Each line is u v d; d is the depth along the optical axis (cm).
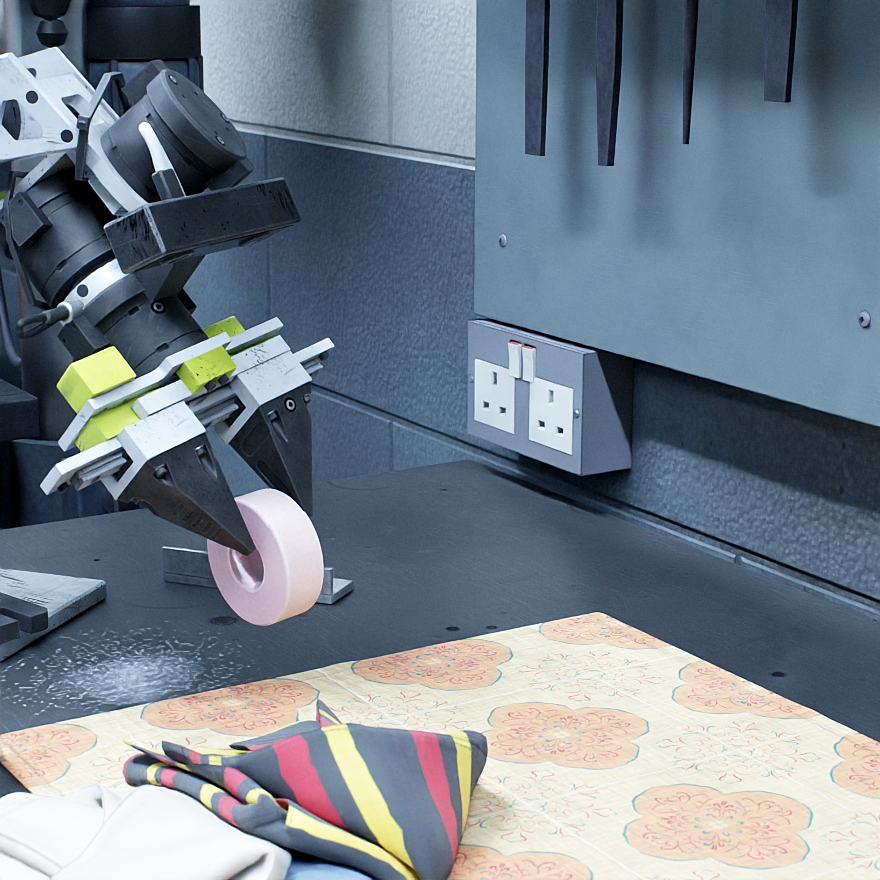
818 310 113.4
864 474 116.9
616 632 112.3
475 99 148.0
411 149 156.9
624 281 129.0
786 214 114.7
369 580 121.9
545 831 86.5
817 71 111.0
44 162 101.7
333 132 167.6
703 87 119.7
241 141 103.7
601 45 123.0
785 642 111.1
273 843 79.4
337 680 104.6
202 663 107.5
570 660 107.8
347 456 172.7
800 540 122.5
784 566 124.1
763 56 114.8
